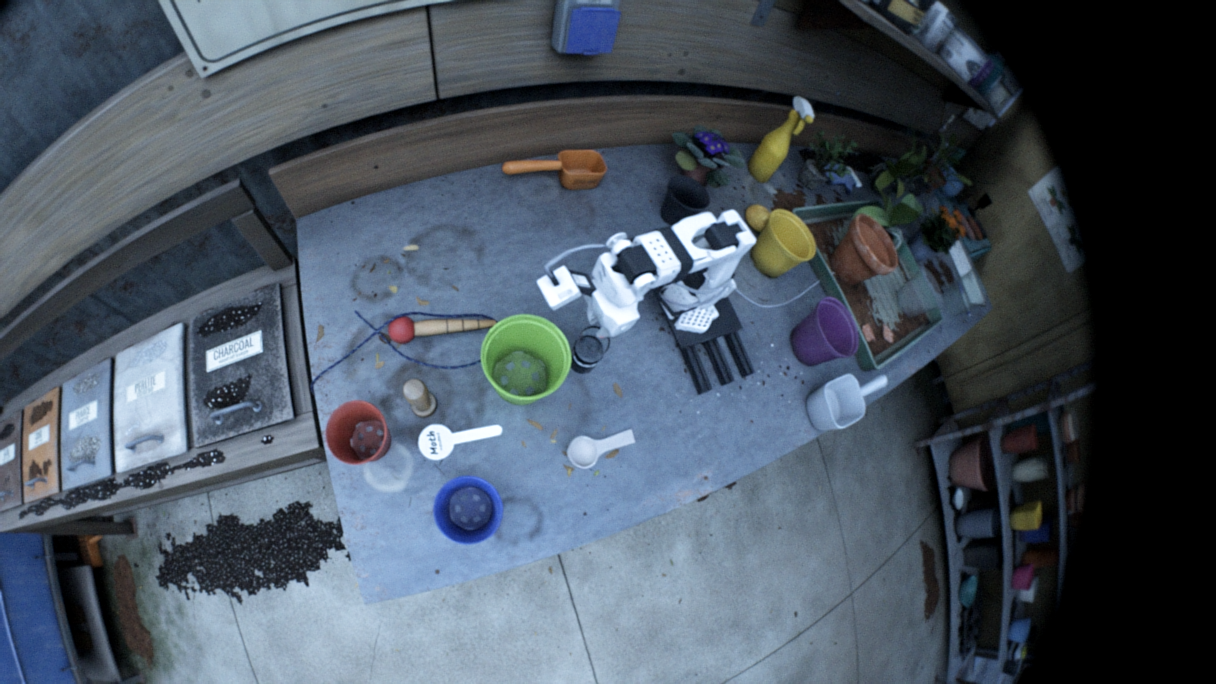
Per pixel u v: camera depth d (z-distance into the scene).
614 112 0.675
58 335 0.801
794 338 0.633
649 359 0.641
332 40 0.422
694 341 0.619
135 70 0.356
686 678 1.192
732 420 0.611
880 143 0.799
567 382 0.631
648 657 1.229
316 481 1.425
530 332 0.579
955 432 1.112
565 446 0.603
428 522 0.574
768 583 1.284
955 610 0.981
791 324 0.662
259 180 0.728
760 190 0.761
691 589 1.298
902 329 0.658
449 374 0.635
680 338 0.621
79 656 0.988
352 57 0.463
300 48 0.415
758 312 0.668
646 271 0.376
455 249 0.700
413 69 0.520
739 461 0.591
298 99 0.500
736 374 0.633
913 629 1.112
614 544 1.357
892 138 0.765
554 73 0.587
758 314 0.667
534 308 0.666
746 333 0.655
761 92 0.769
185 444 0.705
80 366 0.777
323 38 0.414
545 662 1.238
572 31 0.456
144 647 1.181
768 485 1.398
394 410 0.620
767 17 0.445
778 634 1.214
